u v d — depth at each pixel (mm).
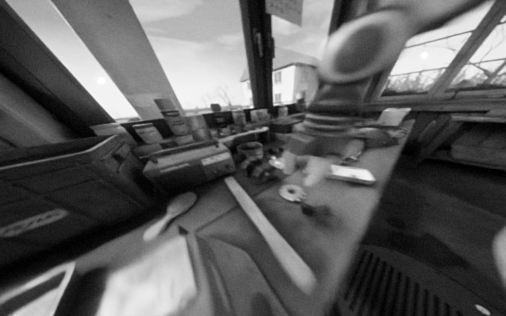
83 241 225
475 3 76
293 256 149
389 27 85
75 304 150
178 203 267
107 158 224
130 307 92
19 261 188
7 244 174
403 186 1151
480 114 1047
